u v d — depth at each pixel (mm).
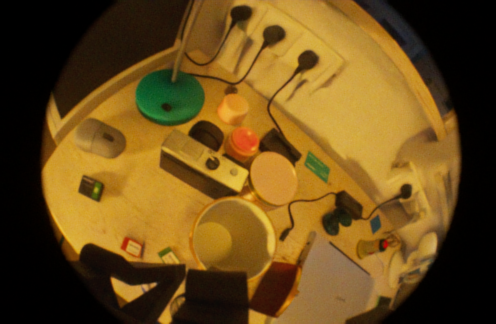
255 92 492
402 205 456
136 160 282
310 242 352
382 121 376
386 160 435
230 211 251
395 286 404
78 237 177
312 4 274
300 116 490
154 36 331
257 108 467
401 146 383
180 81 366
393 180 425
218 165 251
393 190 444
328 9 267
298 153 423
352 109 402
